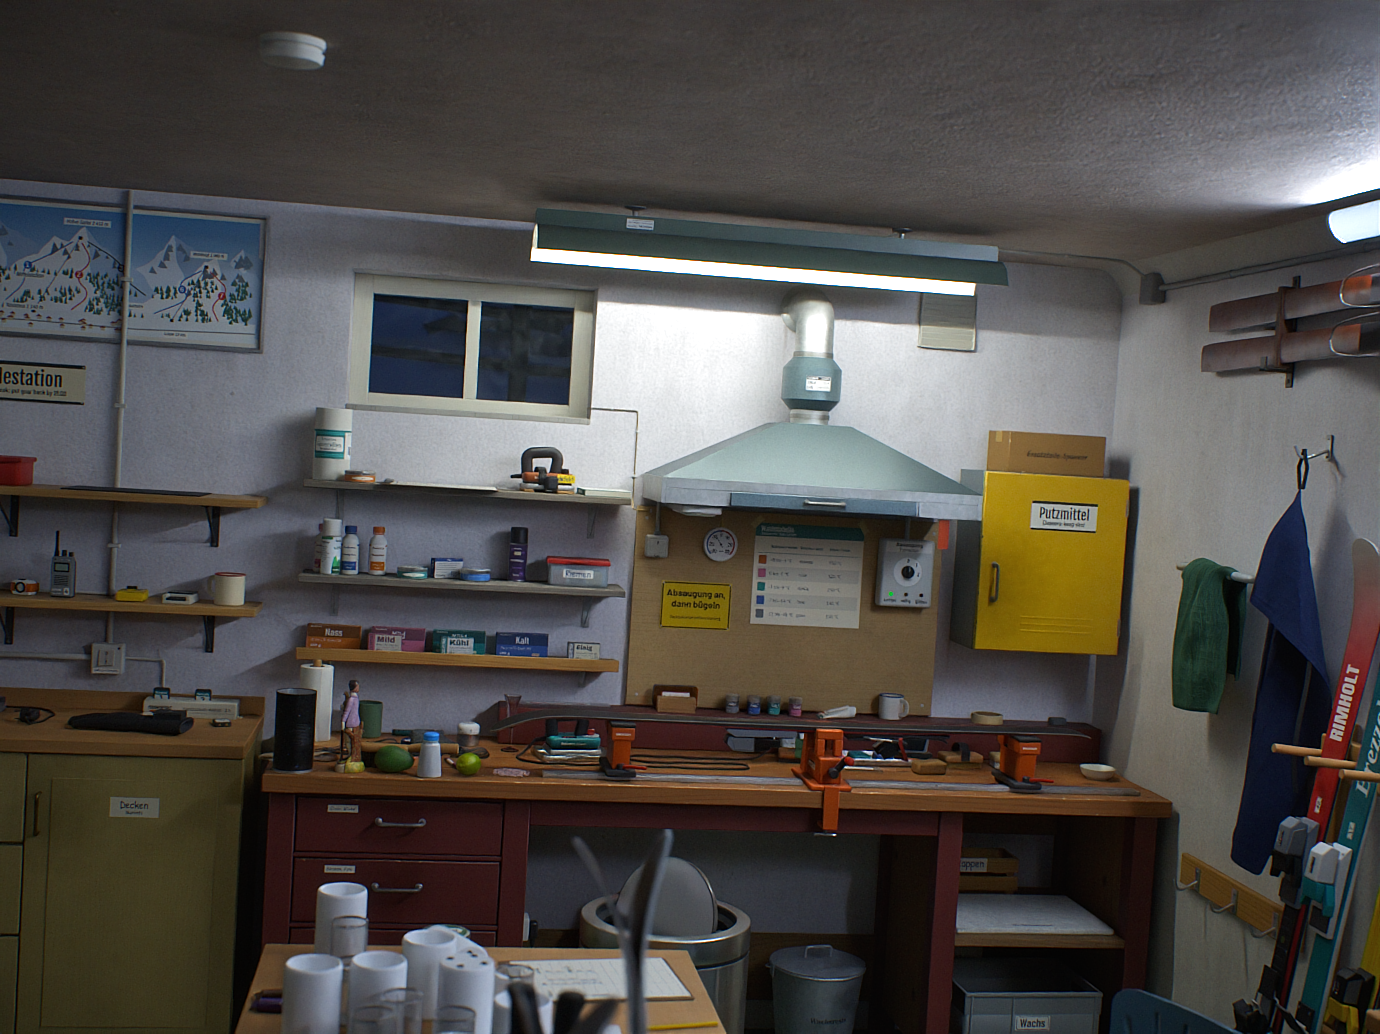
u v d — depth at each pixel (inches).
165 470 179.59
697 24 93.48
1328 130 110.95
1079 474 187.74
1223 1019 161.43
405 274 185.00
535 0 90.51
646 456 187.53
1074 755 191.99
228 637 181.52
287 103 124.20
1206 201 142.36
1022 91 105.09
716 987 128.09
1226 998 161.07
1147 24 87.66
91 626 179.26
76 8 98.81
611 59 103.35
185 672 181.01
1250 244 161.50
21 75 119.91
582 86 111.77
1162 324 183.94
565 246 160.77
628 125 124.48
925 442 192.42
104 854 163.03
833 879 193.45
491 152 140.17
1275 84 99.08
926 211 158.00
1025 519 185.12
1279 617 145.65
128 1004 164.13
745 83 107.75
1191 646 161.29
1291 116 107.43
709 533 187.28
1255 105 104.93
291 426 181.38
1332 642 145.73
